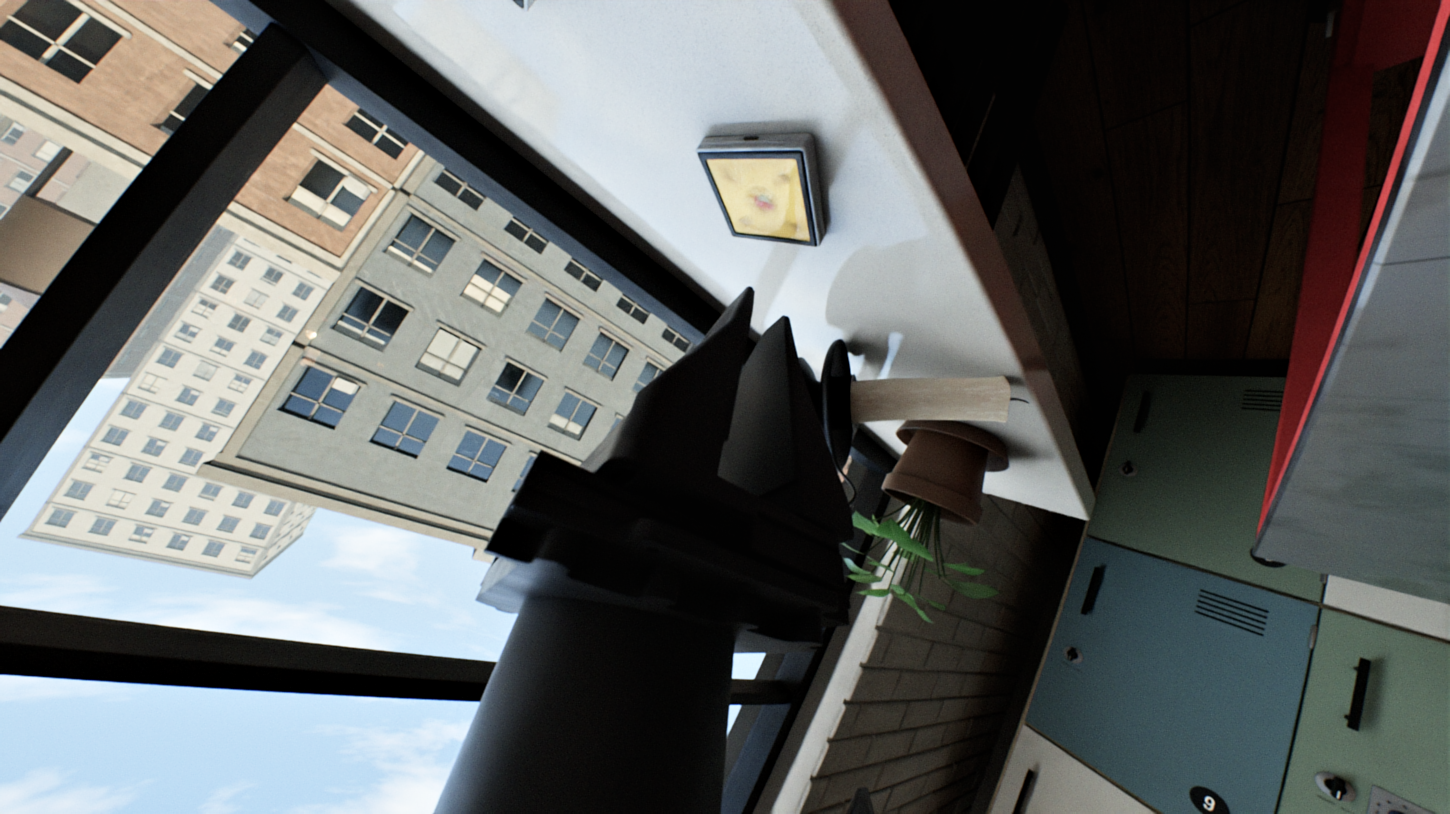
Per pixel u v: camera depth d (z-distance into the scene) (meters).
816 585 0.070
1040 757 0.861
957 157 0.187
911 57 0.156
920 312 0.271
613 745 0.056
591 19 0.174
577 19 0.177
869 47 0.141
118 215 0.213
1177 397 0.972
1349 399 0.133
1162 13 0.503
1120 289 0.942
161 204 0.222
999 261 0.229
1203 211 0.696
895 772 0.781
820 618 0.078
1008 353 0.264
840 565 0.080
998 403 0.278
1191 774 0.689
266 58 0.238
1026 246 0.781
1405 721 0.551
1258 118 0.546
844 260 0.258
